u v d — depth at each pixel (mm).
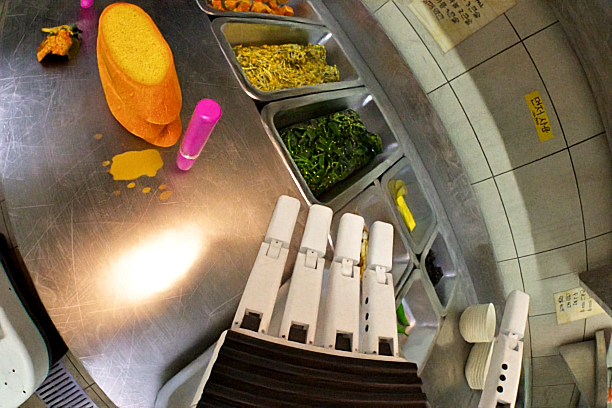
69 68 160
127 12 161
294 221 136
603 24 123
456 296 507
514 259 508
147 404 126
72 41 154
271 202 280
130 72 157
